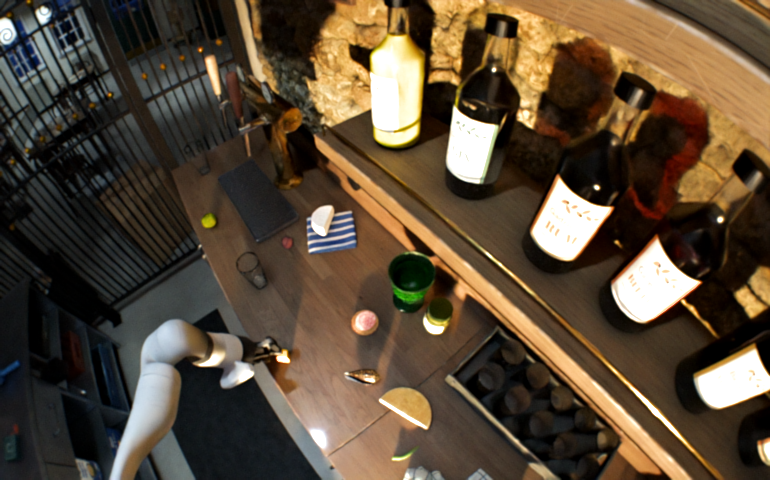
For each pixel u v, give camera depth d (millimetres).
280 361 819
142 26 5422
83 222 2436
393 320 886
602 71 339
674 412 255
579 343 331
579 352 324
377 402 748
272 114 866
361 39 683
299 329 877
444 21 524
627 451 557
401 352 828
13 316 882
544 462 608
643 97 201
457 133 406
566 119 445
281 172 1177
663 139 324
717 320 321
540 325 351
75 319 1342
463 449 661
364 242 1055
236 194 1186
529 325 359
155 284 2001
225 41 5268
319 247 1035
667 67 118
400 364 807
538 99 466
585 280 383
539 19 371
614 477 549
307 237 1076
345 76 893
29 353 819
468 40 480
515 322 381
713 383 211
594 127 405
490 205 471
